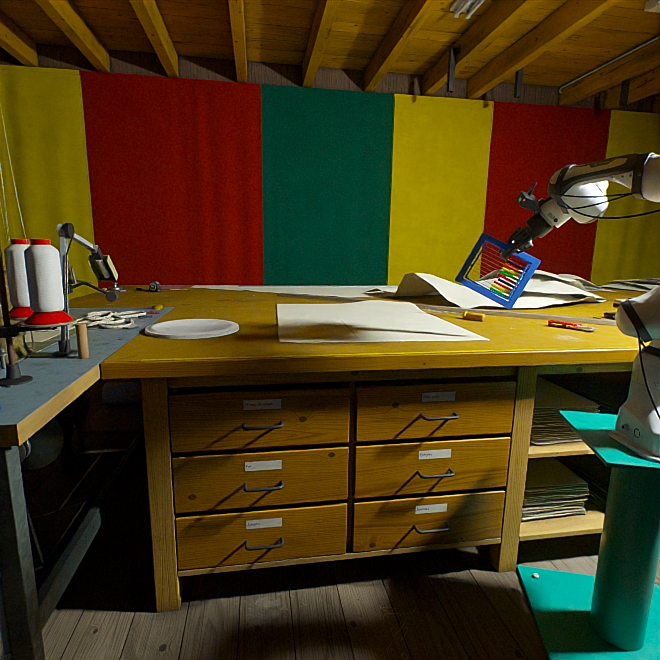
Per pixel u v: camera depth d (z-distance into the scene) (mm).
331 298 2472
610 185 4798
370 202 4405
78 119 3855
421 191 4473
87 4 3127
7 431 726
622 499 1156
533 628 1282
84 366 1074
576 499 1591
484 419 1376
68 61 3818
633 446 1084
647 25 3306
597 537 1694
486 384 1353
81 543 1124
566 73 4221
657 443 1035
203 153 4062
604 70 3990
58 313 936
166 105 3944
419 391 1320
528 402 1390
